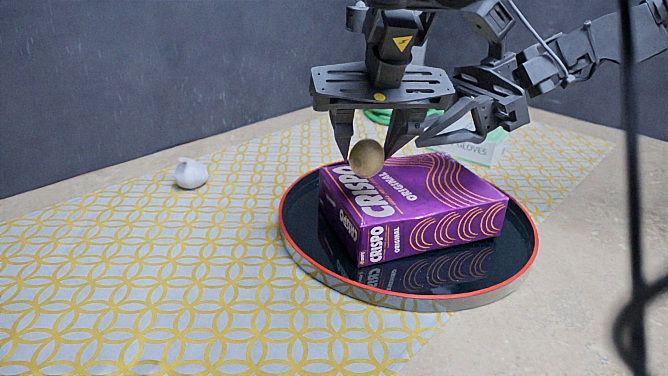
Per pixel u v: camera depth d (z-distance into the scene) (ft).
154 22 2.408
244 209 2.162
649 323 1.610
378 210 1.778
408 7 1.096
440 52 4.155
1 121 2.042
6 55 1.969
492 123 1.642
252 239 1.951
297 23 3.141
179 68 2.619
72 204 2.137
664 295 0.250
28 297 1.590
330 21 3.383
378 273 1.764
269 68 3.111
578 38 1.691
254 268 1.781
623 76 0.507
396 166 2.135
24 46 2.010
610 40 1.651
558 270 1.856
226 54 2.797
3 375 1.310
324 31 3.373
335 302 1.633
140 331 1.476
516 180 2.556
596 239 2.069
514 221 2.144
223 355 1.406
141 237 1.929
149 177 2.404
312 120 3.265
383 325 1.544
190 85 2.710
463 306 1.611
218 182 2.387
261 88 3.121
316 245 1.909
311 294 1.664
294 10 3.080
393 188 1.966
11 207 2.097
